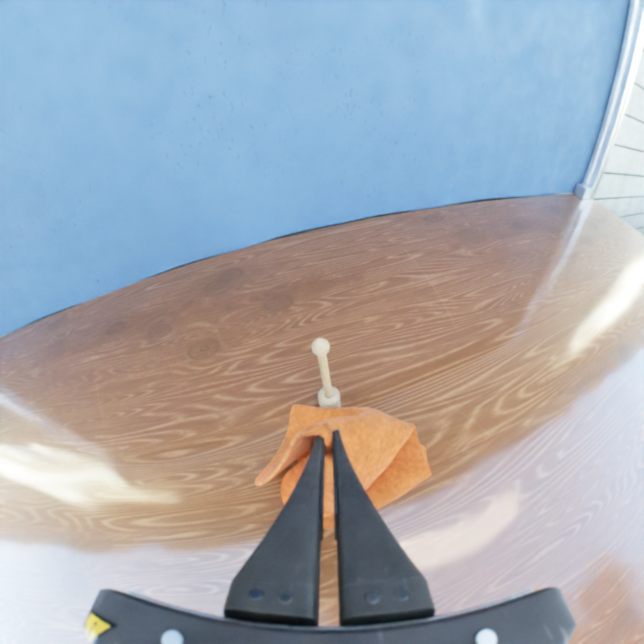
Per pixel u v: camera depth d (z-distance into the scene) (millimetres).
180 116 297
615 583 101
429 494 208
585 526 149
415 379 289
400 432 224
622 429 198
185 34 221
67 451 241
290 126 360
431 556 170
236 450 252
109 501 207
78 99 224
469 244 438
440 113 384
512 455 216
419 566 166
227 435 263
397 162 443
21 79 165
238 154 365
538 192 569
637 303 313
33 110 200
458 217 499
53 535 169
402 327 336
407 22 268
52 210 303
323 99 338
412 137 412
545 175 533
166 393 298
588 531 145
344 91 335
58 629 100
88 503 202
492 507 188
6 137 201
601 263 387
